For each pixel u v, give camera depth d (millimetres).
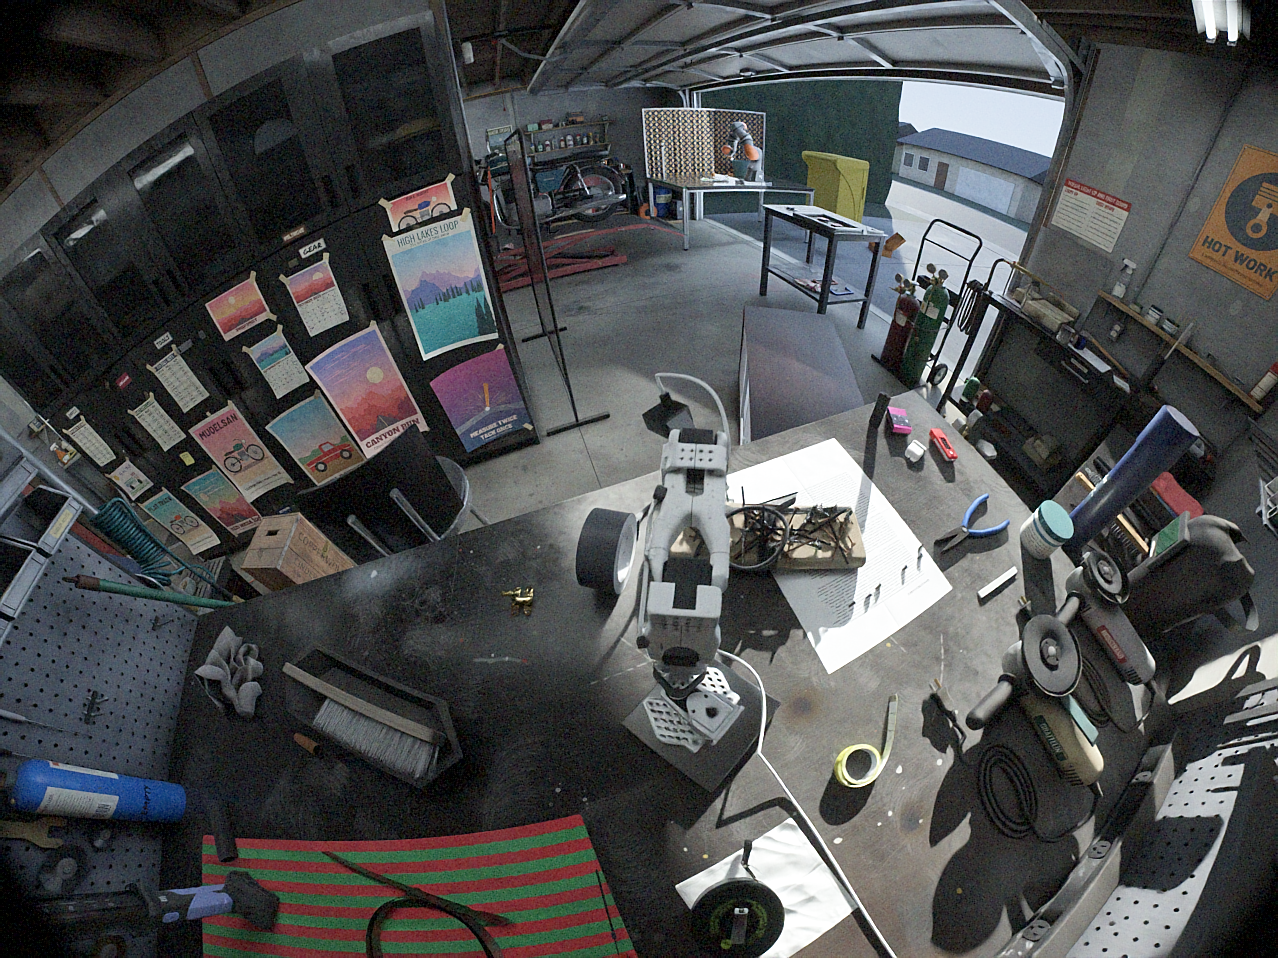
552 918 248
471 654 486
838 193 4343
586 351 2753
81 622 205
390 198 1009
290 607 518
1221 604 199
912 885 230
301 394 1329
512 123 4072
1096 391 1039
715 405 2267
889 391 2312
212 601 487
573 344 2837
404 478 682
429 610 531
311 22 562
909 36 1022
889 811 303
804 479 661
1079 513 505
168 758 267
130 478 989
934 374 2241
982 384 2058
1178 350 759
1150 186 601
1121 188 736
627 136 4772
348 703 350
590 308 3248
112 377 709
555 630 512
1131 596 389
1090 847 168
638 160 5136
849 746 371
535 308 3366
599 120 4448
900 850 265
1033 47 598
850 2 870
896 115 6125
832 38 1333
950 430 723
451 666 472
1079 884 137
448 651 487
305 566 1286
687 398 2322
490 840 311
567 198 3397
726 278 3588
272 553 1155
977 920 172
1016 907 164
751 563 538
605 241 4745
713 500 322
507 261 3565
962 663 410
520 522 637
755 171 3667
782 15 1121
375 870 258
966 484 622
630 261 4060
